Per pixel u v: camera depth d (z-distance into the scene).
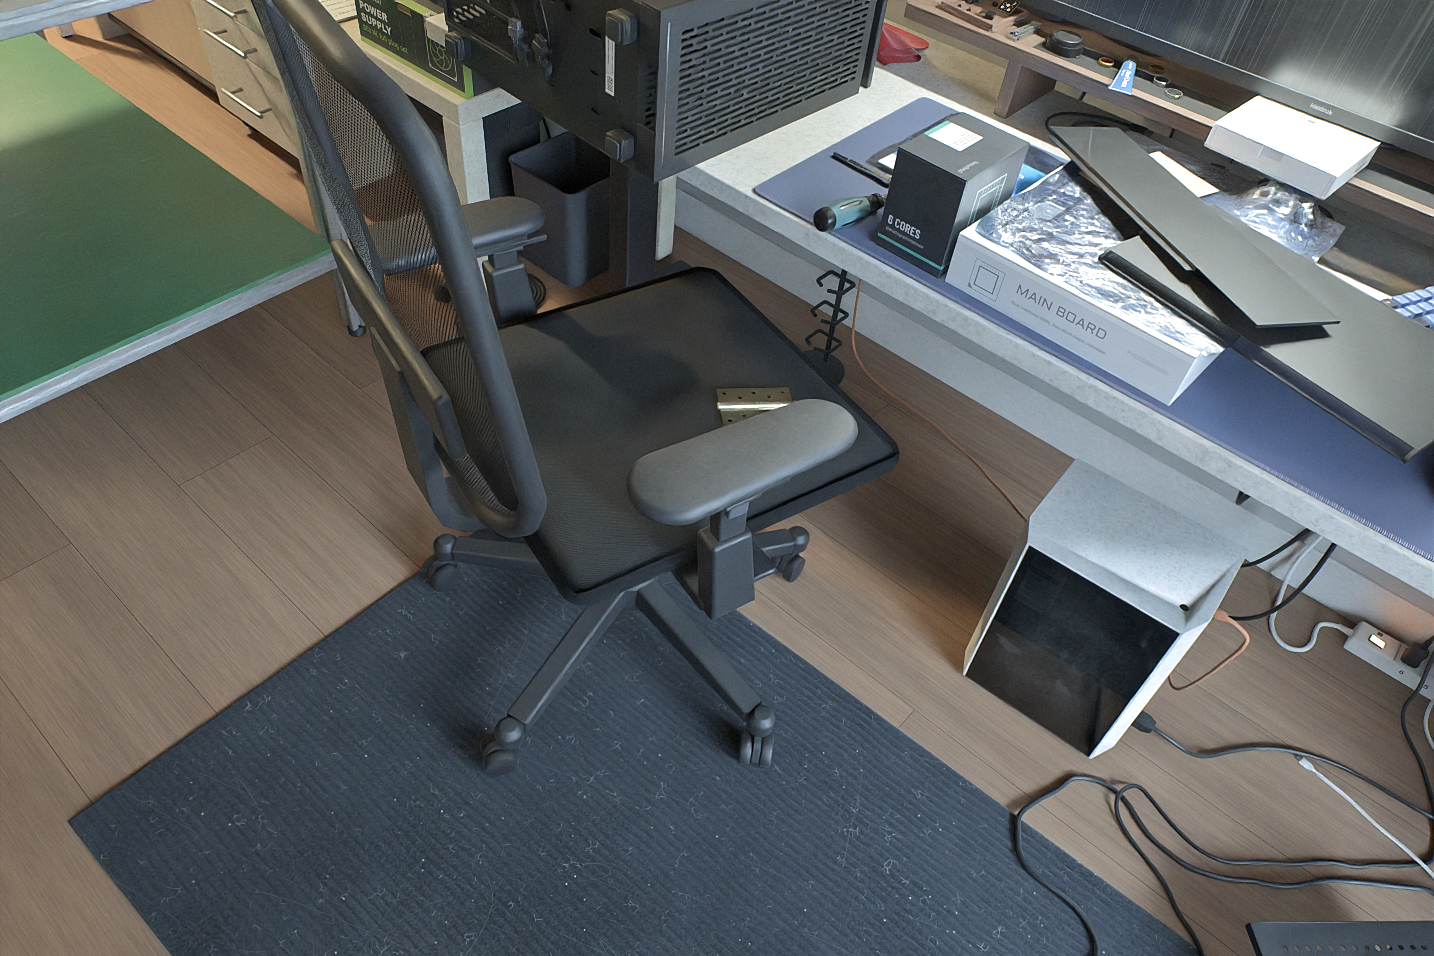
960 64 1.583
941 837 1.459
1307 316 1.011
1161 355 1.024
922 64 1.572
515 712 1.431
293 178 2.501
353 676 1.560
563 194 2.095
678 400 1.335
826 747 1.543
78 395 1.932
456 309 0.782
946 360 2.129
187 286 1.822
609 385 1.349
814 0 1.344
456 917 1.329
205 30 2.332
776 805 1.473
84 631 1.582
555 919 1.338
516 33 1.282
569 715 1.545
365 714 1.519
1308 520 0.983
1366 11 1.152
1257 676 1.704
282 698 1.525
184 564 1.684
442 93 1.713
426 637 1.621
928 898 1.396
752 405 1.324
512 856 1.390
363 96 0.670
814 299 2.301
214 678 1.545
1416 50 1.139
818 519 1.867
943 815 1.481
